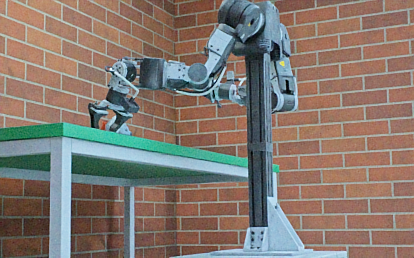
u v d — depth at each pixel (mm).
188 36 3797
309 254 1999
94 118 1971
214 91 2408
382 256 3224
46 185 2720
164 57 3707
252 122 2092
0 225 2470
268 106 2101
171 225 3651
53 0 2844
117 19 3293
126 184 3075
